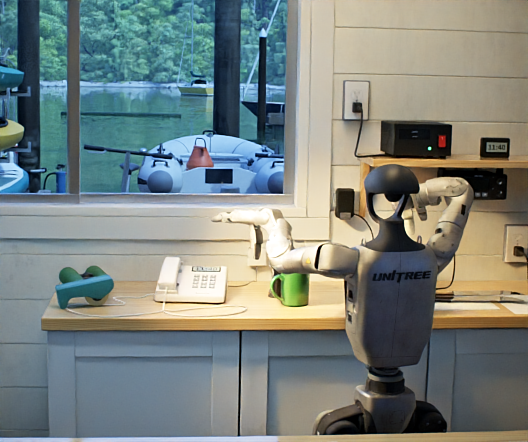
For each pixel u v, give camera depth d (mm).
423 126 2859
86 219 3003
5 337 3043
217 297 2745
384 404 2396
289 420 2680
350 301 2406
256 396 2655
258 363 2643
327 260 2350
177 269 2822
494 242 3133
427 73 3043
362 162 3025
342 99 3032
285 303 2741
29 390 3071
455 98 3061
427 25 3024
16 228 2989
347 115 3016
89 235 3011
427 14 3019
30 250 3014
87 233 3009
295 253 2438
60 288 2648
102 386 2624
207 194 3095
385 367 2382
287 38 3051
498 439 1643
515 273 3153
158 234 3028
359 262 2337
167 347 2617
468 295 2794
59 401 2612
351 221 3085
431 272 2373
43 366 3065
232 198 3103
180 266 2921
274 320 2610
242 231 3048
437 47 3035
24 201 3022
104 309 2665
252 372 2645
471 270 3139
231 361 2636
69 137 3008
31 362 3060
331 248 2354
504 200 3118
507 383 2719
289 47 3055
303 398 2675
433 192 2535
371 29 3011
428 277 2368
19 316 3038
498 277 3150
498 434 1667
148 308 2687
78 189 3031
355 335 2377
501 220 3126
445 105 3061
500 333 2690
